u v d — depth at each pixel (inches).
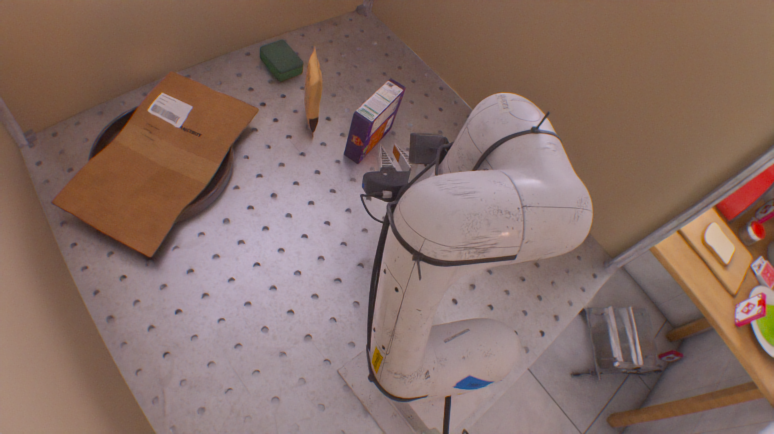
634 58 27.04
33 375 11.82
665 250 41.34
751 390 38.99
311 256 30.61
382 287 14.80
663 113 27.27
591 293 34.51
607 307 71.74
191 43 34.39
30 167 28.48
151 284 26.99
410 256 12.84
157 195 28.96
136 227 26.92
